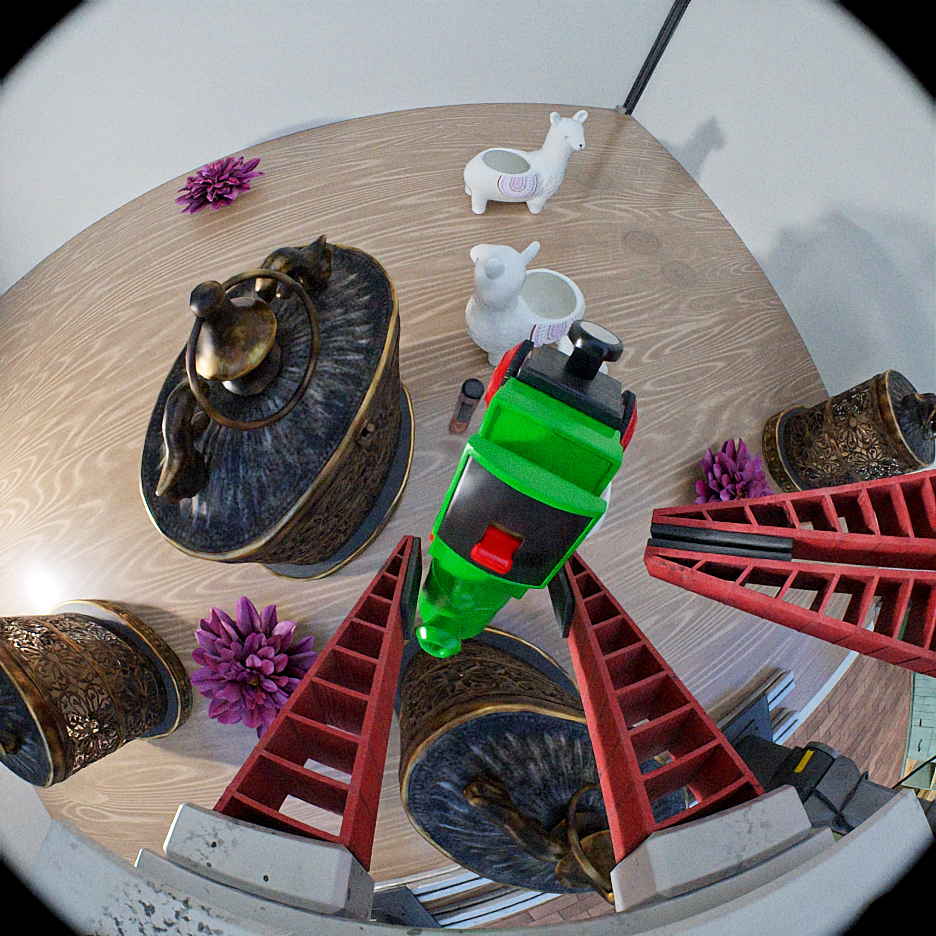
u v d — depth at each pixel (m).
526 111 0.606
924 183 0.174
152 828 0.280
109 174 0.382
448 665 0.275
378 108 0.544
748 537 0.071
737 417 0.501
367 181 0.510
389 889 0.289
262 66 0.361
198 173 0.451
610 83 0.579
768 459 0.485
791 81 0.281
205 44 0.266
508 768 0.166
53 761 0.124
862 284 0.394
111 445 0.387
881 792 0.138
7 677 0.128
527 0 0.353
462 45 0.444
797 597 0.458
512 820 0.132
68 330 0.405
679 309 0.527
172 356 0.420
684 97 0.511
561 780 0.163
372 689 0.070
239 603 0.344
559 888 0.154
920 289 0.282
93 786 0.275
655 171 0.611
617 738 0.059
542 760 0.169
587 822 0.148
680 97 0.519
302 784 0.053
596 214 0.549
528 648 0.373
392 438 0.342
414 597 0.109
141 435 0.396
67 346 0.400
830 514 0.062
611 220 0.550
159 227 0.457
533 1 0.356
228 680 0.325
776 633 0.442
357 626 0.089
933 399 0.235
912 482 0.051
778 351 0.548
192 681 0.318
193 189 0.430
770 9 0.181
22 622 0.203
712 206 0.615
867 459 0.368
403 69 0.471
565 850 0.118
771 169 0.450
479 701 0.189
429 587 0.115
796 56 0.228
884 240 0.311
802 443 0.432
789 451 0.457
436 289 0.479
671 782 0.053
